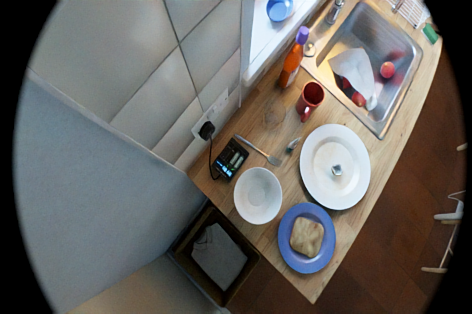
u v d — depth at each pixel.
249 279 1.499
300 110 0.727
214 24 0.334
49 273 0.337
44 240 0.282
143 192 0.520
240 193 0.677
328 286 1.492
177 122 0.438
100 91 0.227
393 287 1.485
